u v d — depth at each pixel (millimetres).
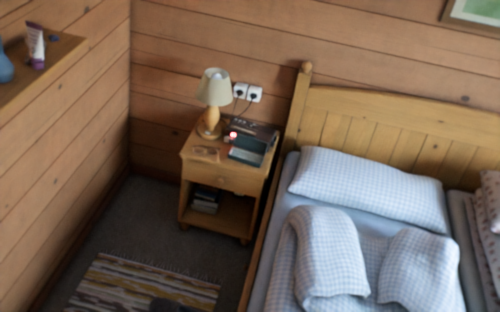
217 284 2401
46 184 1979
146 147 2850
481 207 2162
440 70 2235
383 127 2400
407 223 2217
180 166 2874
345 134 2467
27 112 1711
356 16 2183
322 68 2352
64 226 2251
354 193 2187
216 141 2427
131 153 2899
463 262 2085
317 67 2354
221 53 2422
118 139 2676
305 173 2246
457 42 2151
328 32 2249
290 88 2446
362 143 2474
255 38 2341
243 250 2602
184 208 2616
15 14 1510
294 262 1816
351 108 2370
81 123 2164
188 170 2375
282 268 1797
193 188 2741
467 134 2315
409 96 2298
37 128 1804
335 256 1755
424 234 1908
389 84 2324
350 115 2391
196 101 2605
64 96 1949
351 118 2411
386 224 2190
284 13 2245
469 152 2375
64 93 1943
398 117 2343
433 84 2278
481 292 1951
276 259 1854
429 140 2385
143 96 2660
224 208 2711
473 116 2260
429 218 2143
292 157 2499
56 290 2256
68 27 1849
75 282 2304
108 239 2536
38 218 1981
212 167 2333
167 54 2489
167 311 2178
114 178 2765
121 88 2537
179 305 2183
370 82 2338
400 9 2126
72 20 1866
